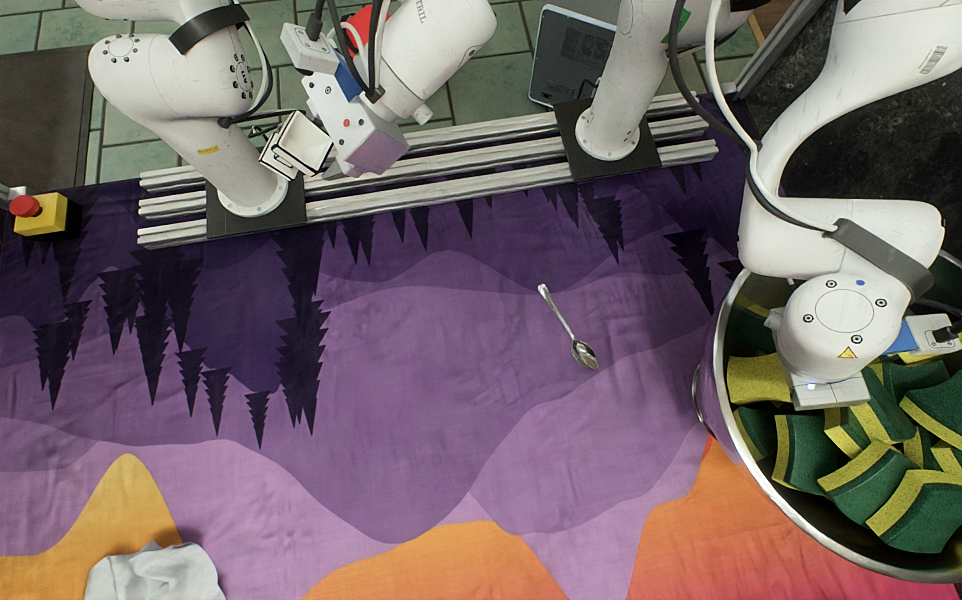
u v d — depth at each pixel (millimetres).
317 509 687
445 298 790
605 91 718
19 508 680
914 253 332
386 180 843
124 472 697
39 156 1833
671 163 866
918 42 282
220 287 788
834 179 753
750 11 567
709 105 922
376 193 814
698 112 339
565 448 720
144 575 611
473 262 811
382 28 351
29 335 757
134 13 486
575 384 750
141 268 796
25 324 763
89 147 1856
